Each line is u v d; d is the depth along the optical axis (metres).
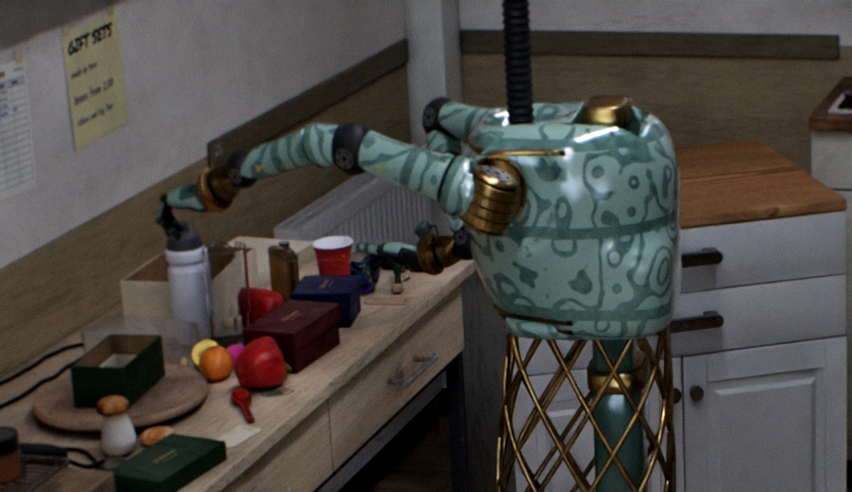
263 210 4.780
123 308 3.997
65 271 3.980
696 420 4.611
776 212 4.516
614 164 3.228
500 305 3.373
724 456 4.653
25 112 3.807
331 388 3.690
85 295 4.056
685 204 4.568
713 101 5.458
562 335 3.332
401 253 3.668
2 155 3.744
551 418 4.525
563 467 4.565
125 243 4.191
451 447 4.443
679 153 5.003
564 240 3.254
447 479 5.460
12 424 3.557
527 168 3.240
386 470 5.536
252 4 4.661
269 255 4.111
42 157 3.877
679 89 5.475
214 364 3.689
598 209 3.236
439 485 5.426
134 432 3.396
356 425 3.837
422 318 4.119
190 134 4.423
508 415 3.414
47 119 3.885
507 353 3.425
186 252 3.840
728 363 4.590
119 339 3.657
